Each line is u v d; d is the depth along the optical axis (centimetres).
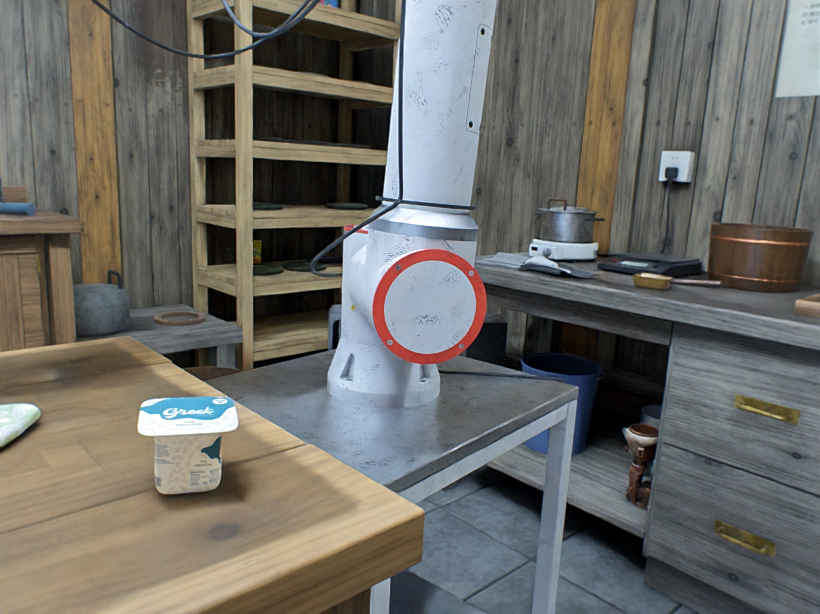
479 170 252.9
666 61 194.2
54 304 177.0
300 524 40.6
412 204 61.7
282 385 84.3
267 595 35.4
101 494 43.1
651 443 158.0
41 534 38.2
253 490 44.6
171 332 216.2
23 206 171.9
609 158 211.4
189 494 43.6
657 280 149.9
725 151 184.5
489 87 245.0
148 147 244.5
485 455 72.8
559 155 225.2
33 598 32.7
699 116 188.7
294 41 277.5
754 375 128.7
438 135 61.2
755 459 130.2
